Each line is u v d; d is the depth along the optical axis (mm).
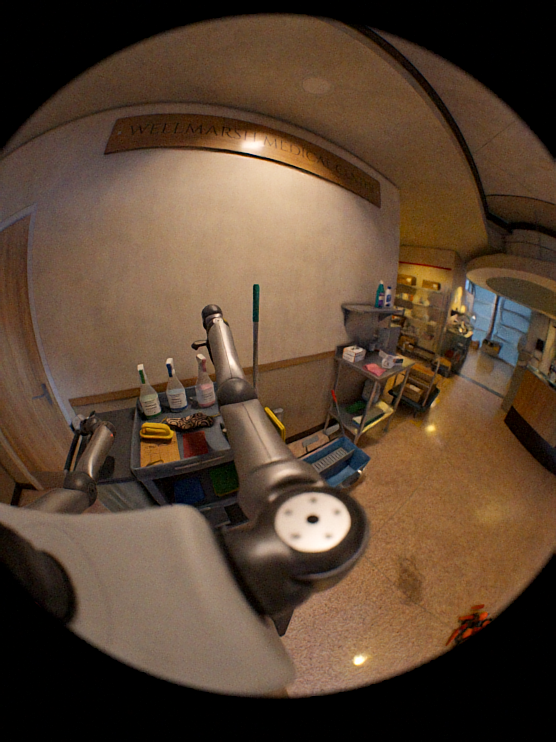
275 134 748
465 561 384
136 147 459
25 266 389
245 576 81
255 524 142
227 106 525
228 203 884
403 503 1129
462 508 855
